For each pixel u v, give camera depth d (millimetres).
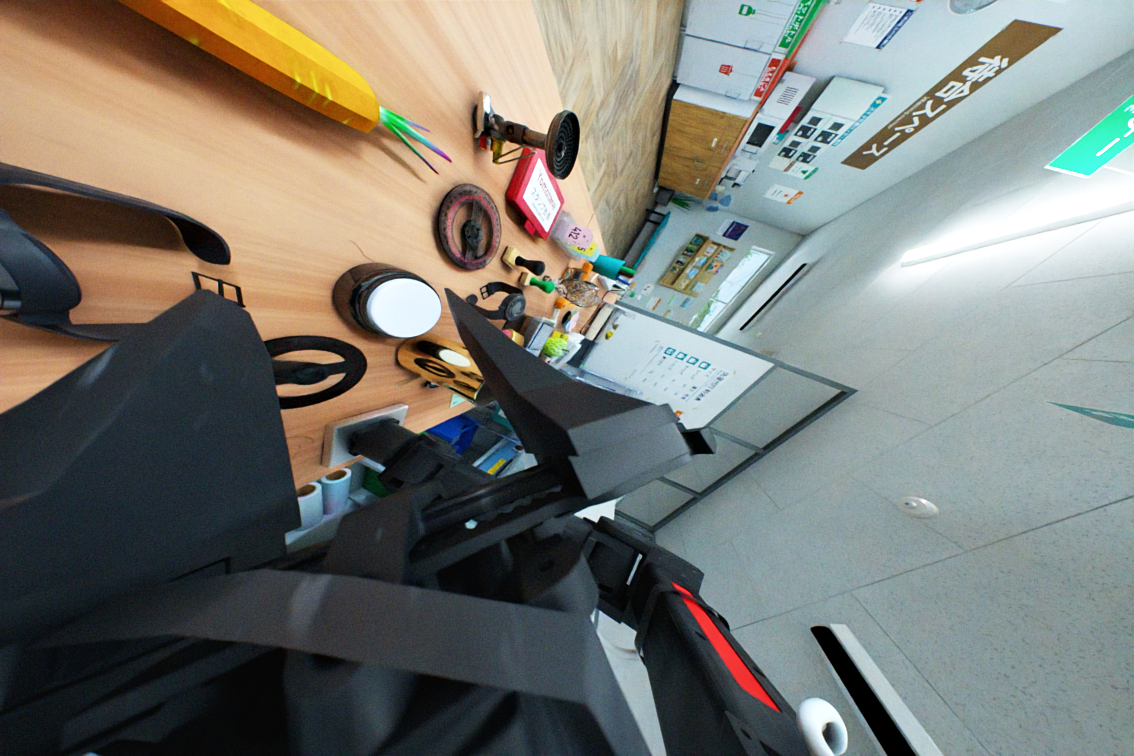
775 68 1672
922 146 2040
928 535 844
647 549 239
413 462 260
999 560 703
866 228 2389
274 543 55
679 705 106
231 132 113
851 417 1336
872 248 2111
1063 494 683
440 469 272
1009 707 576
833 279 2323
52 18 76
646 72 1646
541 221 331
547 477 58
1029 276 1056
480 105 186
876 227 2256
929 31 1468
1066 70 1420
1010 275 1118
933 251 1508
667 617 152
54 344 109
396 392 322
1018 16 1313
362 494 1567
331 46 121
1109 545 593
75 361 115
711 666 107
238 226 131
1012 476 773
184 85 98
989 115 1716
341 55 125
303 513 1126
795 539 1193
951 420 979
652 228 4166
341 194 157
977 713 601
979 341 1063
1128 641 520
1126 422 548
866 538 975
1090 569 594
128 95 91
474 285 321
